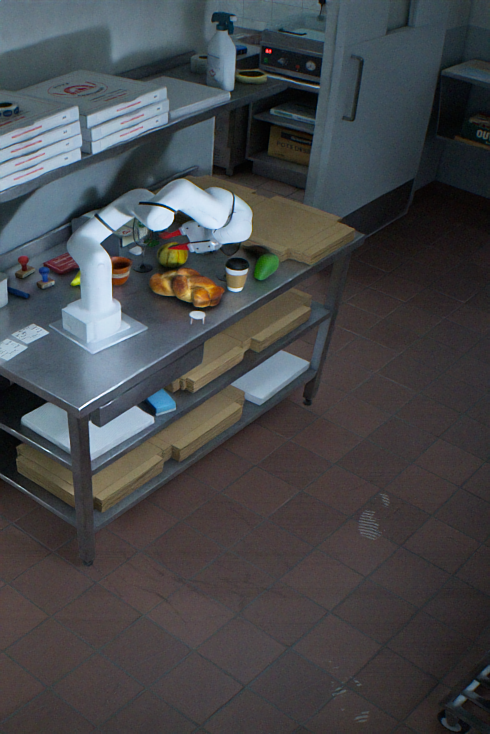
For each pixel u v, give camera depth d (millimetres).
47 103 1790
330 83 3053
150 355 2106
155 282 2259
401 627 2421
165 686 2384
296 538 2704
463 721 2083
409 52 3064
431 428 2986
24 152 1759
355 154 3327
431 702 2234
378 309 3531
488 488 2753
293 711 2278
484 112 3651
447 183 4143
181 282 2209
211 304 2215
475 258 3766
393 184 3764
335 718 2244
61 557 2761
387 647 2380
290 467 2926
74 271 2424
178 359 2203
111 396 2051
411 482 2814
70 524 2854
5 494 2986
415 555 2597
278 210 2499
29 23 1913
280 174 4429
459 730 2112
